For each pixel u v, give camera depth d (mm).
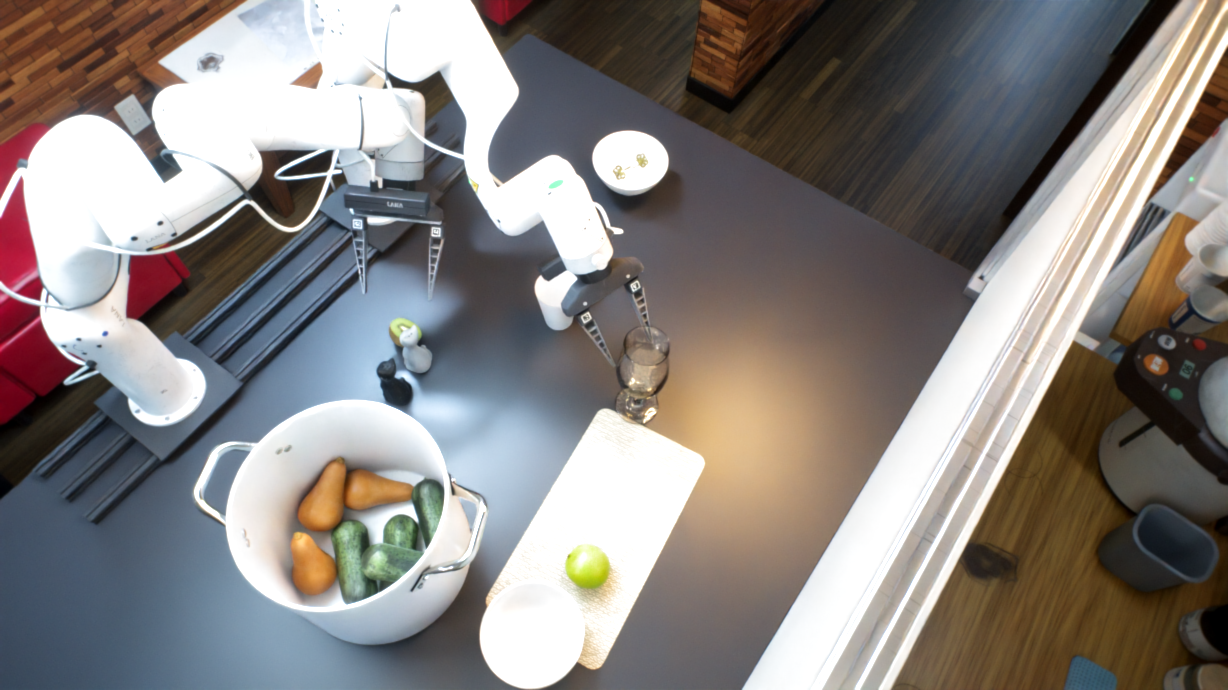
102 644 1255
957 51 3106
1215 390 1172
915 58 3084
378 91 1169
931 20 3185
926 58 3085
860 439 1437
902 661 503
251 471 1126
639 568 1321
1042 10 3223
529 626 1266
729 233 1643
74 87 2358
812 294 1578
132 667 1240
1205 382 1191
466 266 1594
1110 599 1308
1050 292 632
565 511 1363
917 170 2826
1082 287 635
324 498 1271
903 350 1523
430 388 1469
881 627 518
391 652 1257
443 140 1718
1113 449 1360
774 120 2924
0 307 2014
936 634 1277
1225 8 790
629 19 3158
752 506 1376
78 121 969
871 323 1549
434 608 1227
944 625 1284
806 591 1232
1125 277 1774
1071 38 3150
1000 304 1148
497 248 1616
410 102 1239
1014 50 3114
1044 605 1301
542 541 1339
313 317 1528
